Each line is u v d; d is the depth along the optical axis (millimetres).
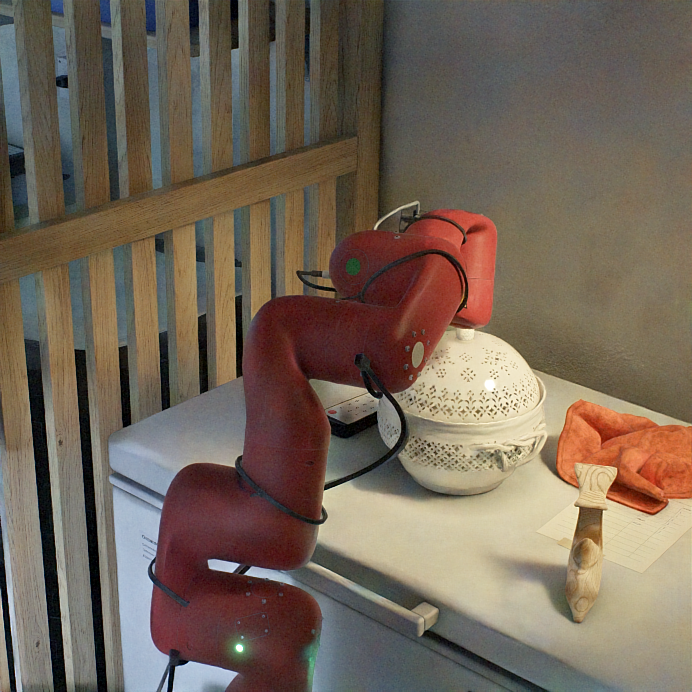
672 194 2043
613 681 1469
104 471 2130
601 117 2086
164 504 1365
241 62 2129
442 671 1643
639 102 2033
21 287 2503
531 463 1899
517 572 1650
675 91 1990
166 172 2065
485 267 1674
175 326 2162
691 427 1933
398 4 2272
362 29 2258
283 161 2203
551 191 2179
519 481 1852
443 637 1621
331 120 2307
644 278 2123
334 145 2289
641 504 1794
